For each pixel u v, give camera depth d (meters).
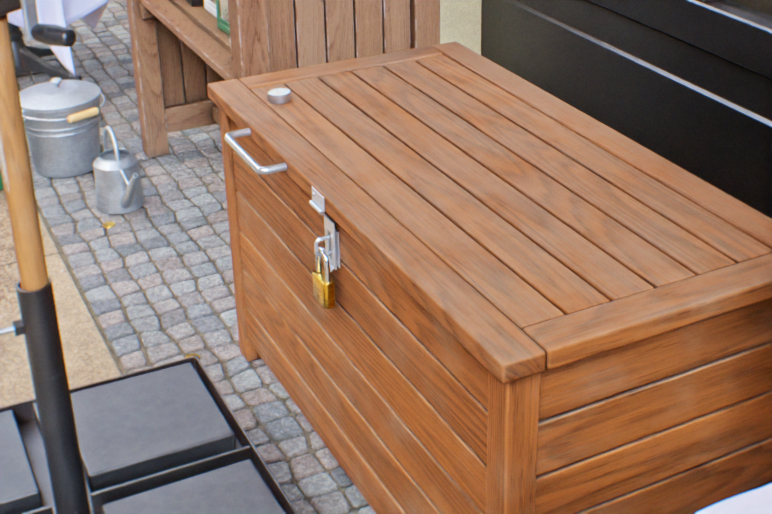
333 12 2.375
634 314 1.382
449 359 1.458
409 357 1.572
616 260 1.516
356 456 1.847
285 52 2.356
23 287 1.538
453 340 1.437
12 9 1.384
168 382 1.964
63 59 3.440
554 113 1.968
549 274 1.474
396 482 1.711
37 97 3.026
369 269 1.637
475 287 1.447
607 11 2.571
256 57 2.310
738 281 1.452
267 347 2.170
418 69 2.176
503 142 1.860
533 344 1.324
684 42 2.359
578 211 1.636
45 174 3.093
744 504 0.801
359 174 1.751
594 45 2.627
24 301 1.537
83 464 1.771
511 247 1.540
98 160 2.874
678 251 1.528
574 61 2.711
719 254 1.520
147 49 3.095
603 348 1.352
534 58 2.863
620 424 1.443
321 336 1.880
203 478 1.736
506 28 2.953
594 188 1.704
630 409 1.441
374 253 1.554
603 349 1.353
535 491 1.414
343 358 1.808
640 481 1.502
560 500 1.441
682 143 2.416
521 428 1.354
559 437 1.399
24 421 1.925
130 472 1.774
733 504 0.801
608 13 2.569
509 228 1.589
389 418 1.684
